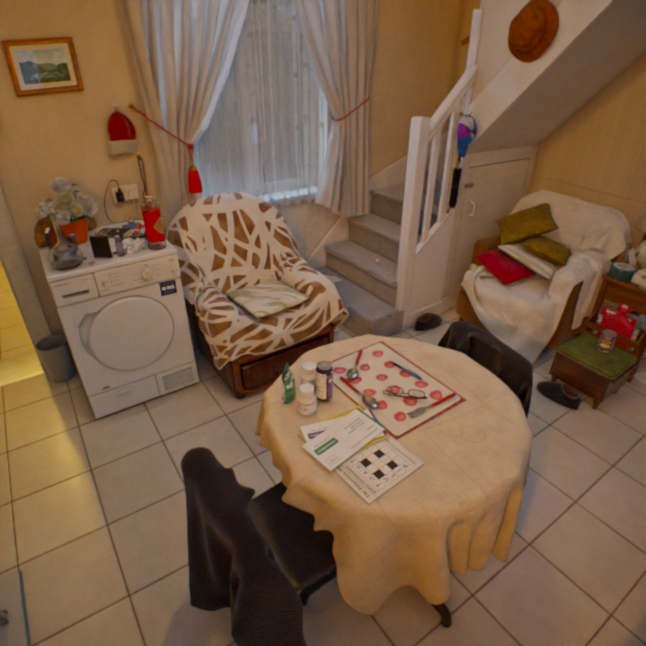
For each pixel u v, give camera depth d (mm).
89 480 2024
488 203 3140
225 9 2329
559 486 1998
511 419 1273
